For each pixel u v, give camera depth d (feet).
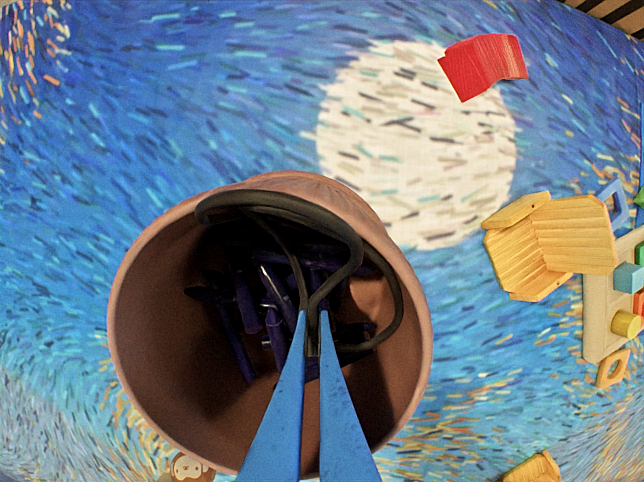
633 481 1.247
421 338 0.388
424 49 0.851
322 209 0.285
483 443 1.084
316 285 0.615
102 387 1.020
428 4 0.824
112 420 1.047
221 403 0.578
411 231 0.938
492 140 0.897
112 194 0.906
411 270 0.377
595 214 0.663
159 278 0.523
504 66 0.833
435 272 0.959
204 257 0.797
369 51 0.852
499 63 0.832
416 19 0.834
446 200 0.925
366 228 0.359
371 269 0.653
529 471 1.110
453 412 1.048
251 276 0.814
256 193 0.274
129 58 0.836
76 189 0.900
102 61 0.832
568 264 0.838
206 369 0.646
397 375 0.488
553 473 1.041
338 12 0.830
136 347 0.442
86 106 0.856
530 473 1.112
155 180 0.903
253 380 0.697
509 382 1.035
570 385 1.054
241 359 0.692
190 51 0.841
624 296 0.929
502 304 0.982
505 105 0.878
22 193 0.894
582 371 1.045
